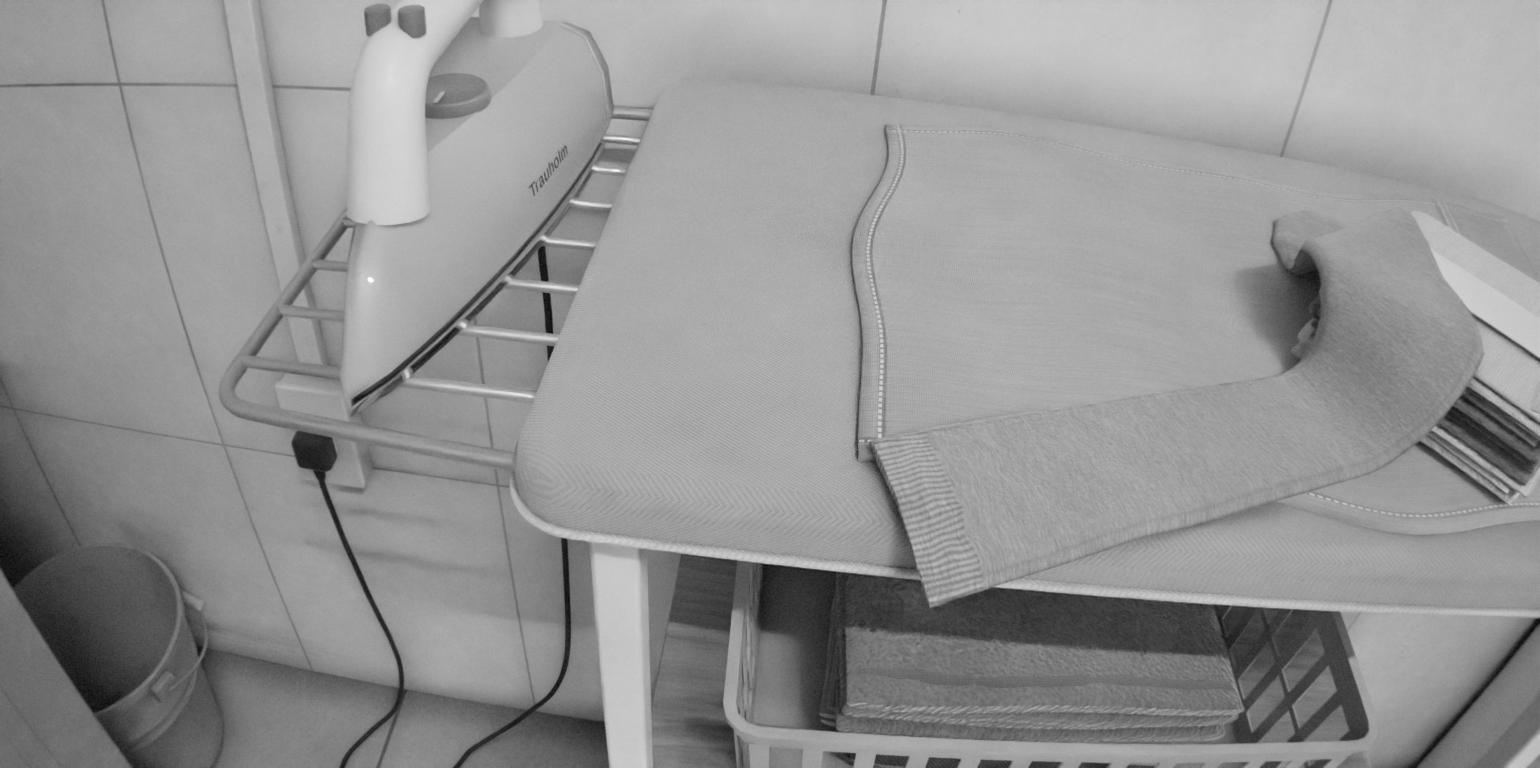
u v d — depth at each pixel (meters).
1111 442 0.413
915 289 0.499
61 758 0.697
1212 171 0.632
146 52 0.710
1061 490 0.394
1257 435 0.425
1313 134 0.684
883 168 0.597
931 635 0.661
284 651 1.215
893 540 0.393
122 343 0.907
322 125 0.746
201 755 1.070
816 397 0.438
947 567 0.378
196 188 0.789
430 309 0.456
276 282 0.845
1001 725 0.647
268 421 0.429
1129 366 0.468
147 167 0.778
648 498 0.392
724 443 0.412
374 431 0.426
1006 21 0.660
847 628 0.666
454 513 1.010
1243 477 0.404
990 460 0.402
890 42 0.677
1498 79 0.633
